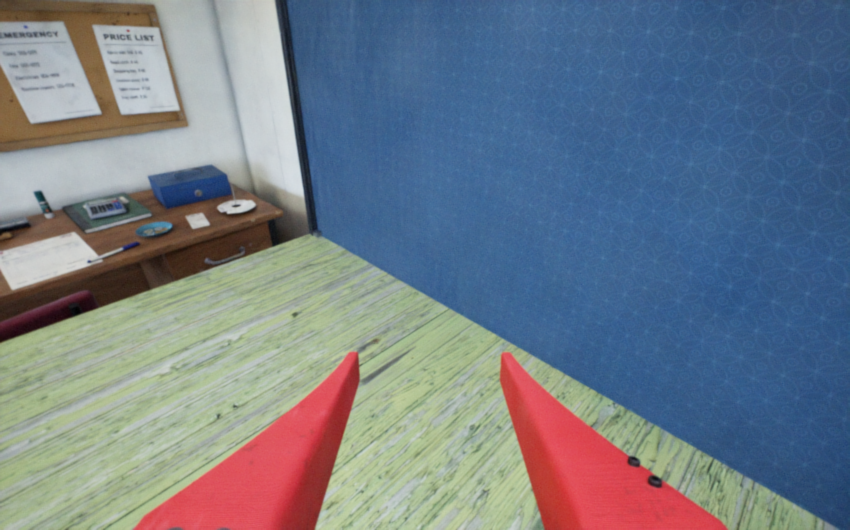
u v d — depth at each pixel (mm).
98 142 1564
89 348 775
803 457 513
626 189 542
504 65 597
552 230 644
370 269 1040
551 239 652
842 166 393
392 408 666
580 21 505
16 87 1344
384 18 723
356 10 763
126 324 838
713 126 451
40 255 1241
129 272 1754
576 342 693
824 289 437
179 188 1559
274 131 1718
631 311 602
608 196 562
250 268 1035
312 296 934
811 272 439
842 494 498
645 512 74
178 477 560
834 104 381
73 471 565
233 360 754
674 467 584
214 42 1719
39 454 586
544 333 736
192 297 923
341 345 794
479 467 580
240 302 910
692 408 592
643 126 500
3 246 1286
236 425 633
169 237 1357
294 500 82
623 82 497
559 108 564
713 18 418
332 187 1055
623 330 623
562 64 539
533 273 703
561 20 520
